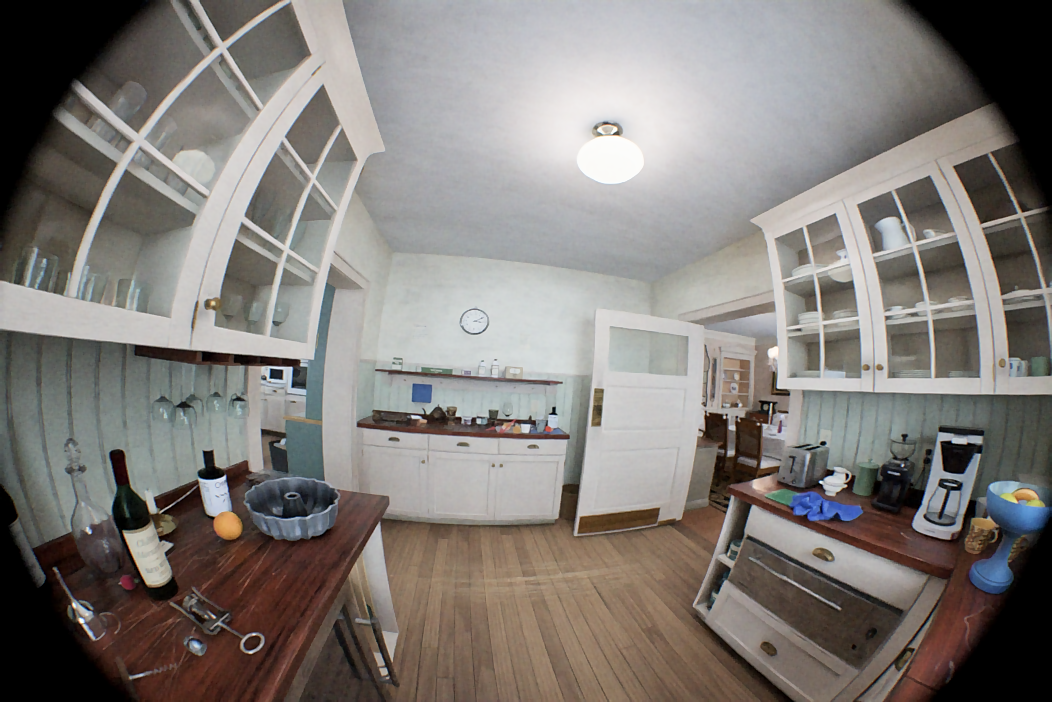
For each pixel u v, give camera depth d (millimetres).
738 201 1232
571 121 911
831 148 590
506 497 2115
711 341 5048
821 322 875
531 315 2643
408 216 1786
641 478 2122
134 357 308
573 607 1185
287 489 621
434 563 1520
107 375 224
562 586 1384
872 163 441
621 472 2095
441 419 2293
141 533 140
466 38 498
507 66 633
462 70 644
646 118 825
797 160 762
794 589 544
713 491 2810
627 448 2106
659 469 2151
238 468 694
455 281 2532
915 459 488
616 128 899
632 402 2130
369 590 730
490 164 1245
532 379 2471
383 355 2394
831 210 734
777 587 616
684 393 2219
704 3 242
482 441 2095
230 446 682
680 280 2377
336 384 1811
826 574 468
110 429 219
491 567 1556
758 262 1509
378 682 401
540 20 427
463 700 530
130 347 294
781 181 945
